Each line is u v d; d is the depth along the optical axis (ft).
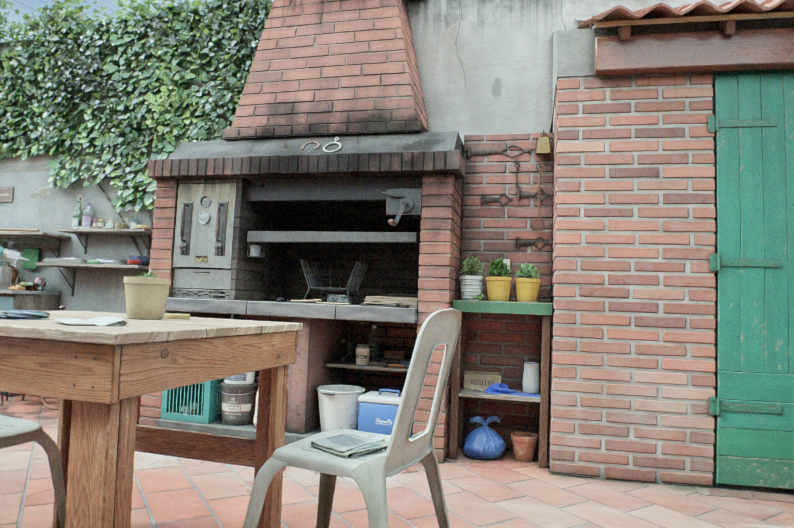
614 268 9.682
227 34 14.635
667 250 9.495
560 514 7.713
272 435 5.807
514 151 11.763
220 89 14.896
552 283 10.910
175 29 15.323
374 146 11.394
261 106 12.608
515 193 11.669
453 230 10.759
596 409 9.571
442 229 10.472
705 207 9.408
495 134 11.877
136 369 3.631
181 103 15.104
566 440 9.623
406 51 12.222
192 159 11.672
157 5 15.298
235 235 11.537
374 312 10.490
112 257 15.487
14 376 3.606
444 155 10.370
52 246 15.954
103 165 15.533
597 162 9.897
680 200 9.515
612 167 9.847
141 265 14.586
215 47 14.979
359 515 7.419
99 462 3.468
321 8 12.804
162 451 6.414
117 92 15.922
